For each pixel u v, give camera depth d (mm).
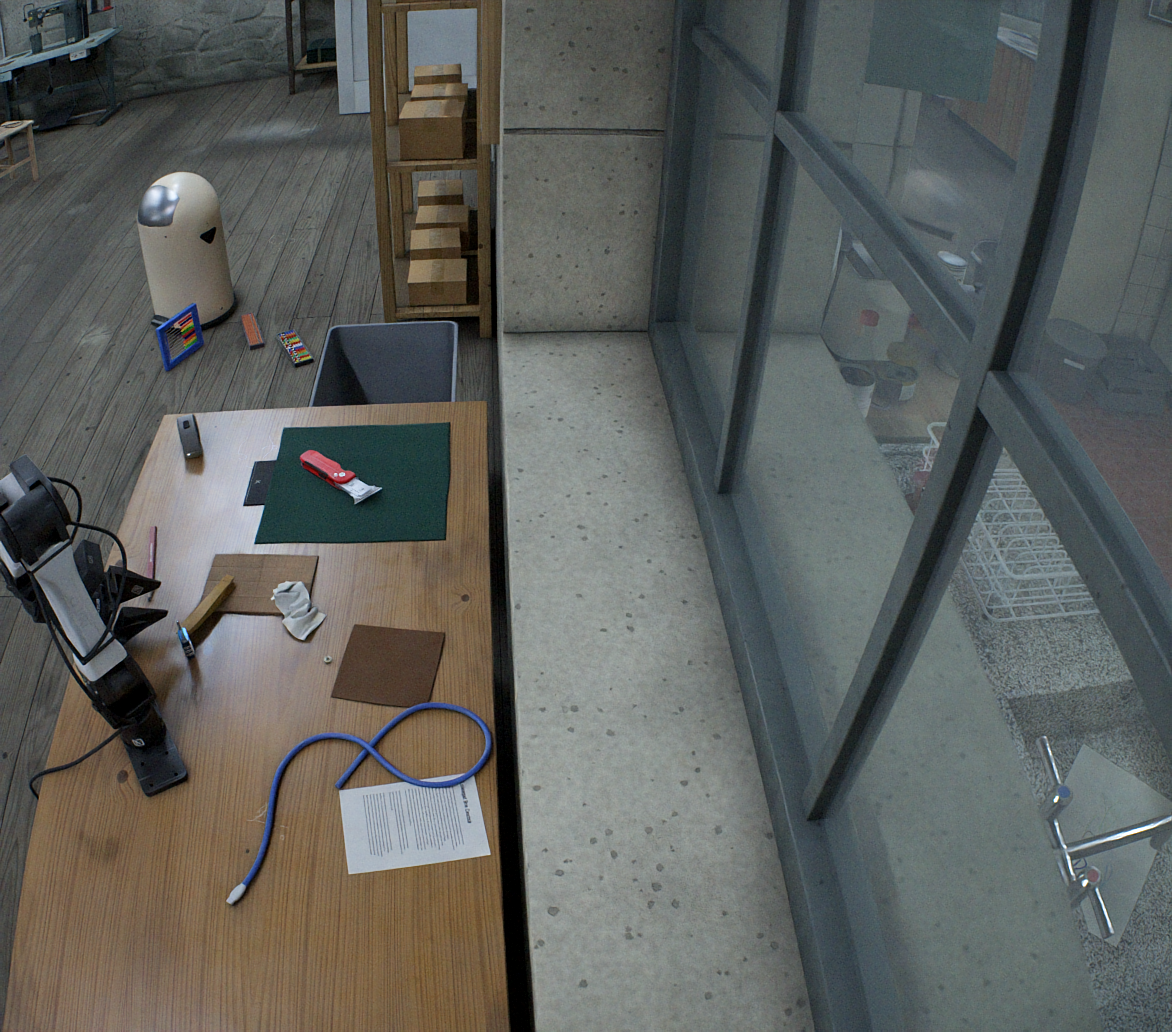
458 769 1195
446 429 1729
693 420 1188
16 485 1008
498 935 1022
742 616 943
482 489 1609
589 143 1215
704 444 1151
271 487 1587
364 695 1274
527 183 1249
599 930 735
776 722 845
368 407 1777
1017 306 426
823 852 743
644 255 1343
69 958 921
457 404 1792
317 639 1347
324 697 1269
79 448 2929
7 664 2218
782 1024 668
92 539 2602
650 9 1082
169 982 926
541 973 704
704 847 798
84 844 1052
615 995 690
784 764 811
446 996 958
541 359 1368
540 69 1133
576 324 1416
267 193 4565
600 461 1195
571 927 737
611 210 1289
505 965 993
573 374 1341
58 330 3536
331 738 1219
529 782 845
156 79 6285
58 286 3849
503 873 1909
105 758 1158
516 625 987
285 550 1481
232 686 1272
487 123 1547
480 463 1661
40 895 980
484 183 3048
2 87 5948
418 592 1426
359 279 3814
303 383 3228
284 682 1284
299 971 964
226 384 3218
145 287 3794
